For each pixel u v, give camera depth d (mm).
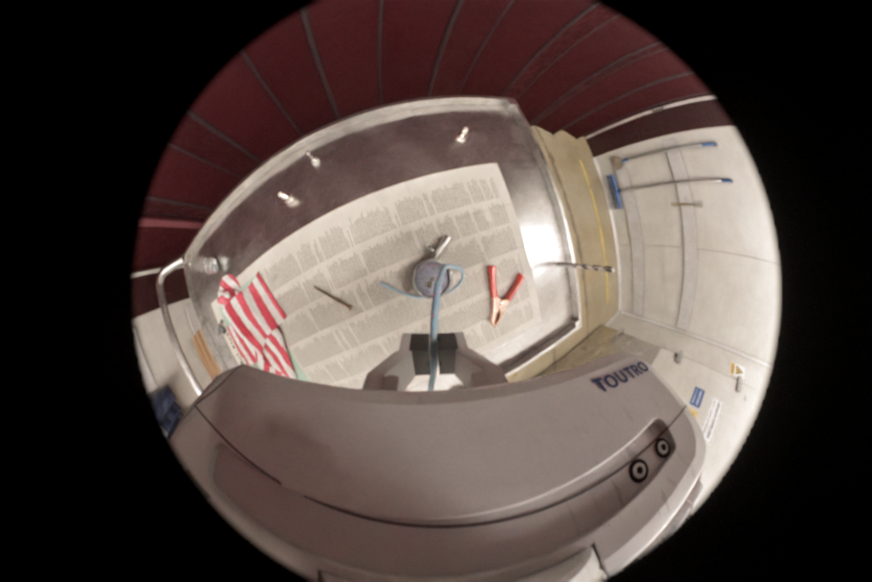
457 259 278
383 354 272
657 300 1281
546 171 275
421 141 225
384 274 252
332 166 195
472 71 443
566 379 52
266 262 188
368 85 371
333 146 186
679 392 520
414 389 299
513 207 287
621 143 937
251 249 173
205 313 133
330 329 241
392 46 201
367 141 201
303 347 230
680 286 936
